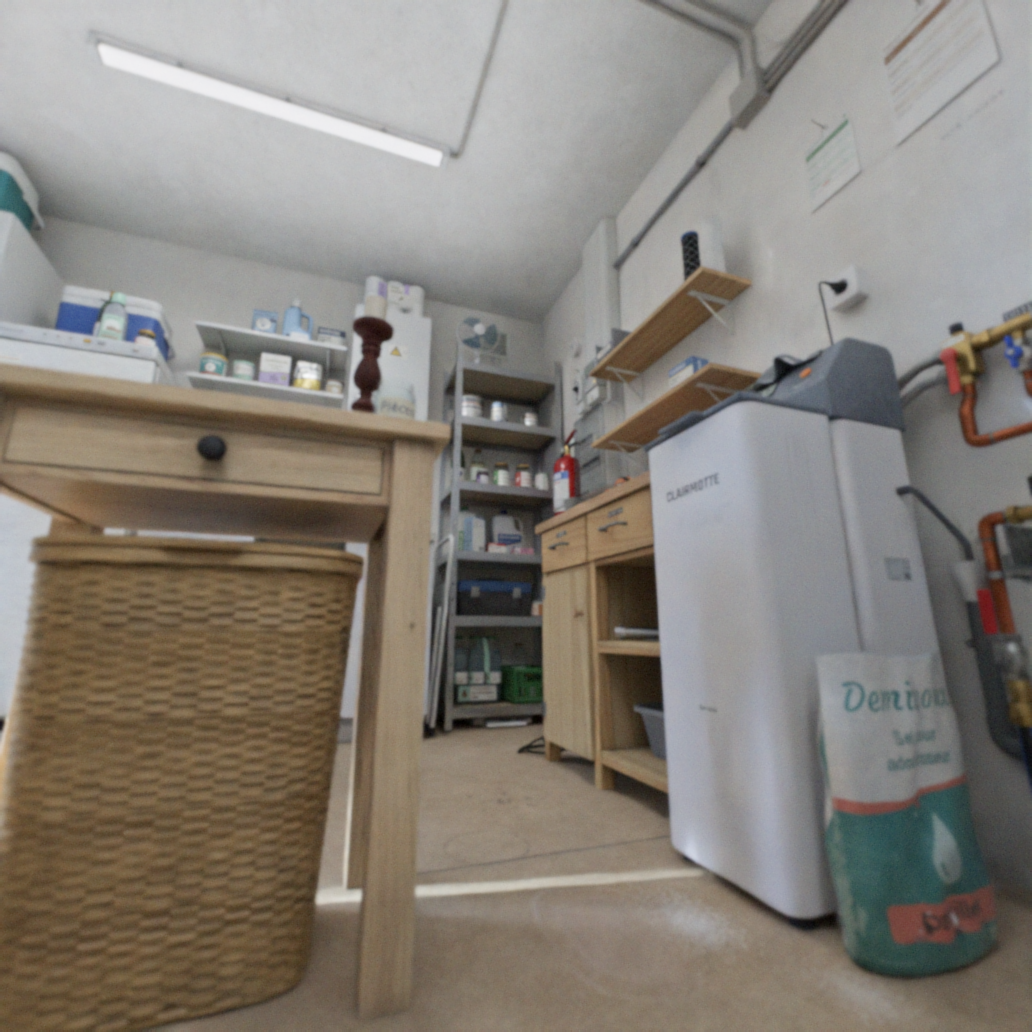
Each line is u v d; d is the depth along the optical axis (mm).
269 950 645
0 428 626
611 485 2270
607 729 1552
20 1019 557
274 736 680
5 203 2187
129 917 601
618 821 1257
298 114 2035
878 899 701
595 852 1078
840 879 728
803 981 679
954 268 1134
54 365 1969
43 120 2129
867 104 1364
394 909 641
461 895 899
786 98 1628
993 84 1094
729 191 1840
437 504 2994
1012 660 888
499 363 3340
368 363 905
